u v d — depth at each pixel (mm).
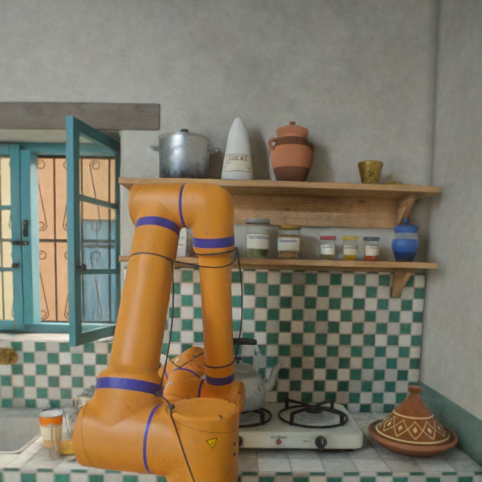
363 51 1835
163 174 1694
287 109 1852
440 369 1788
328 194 1822
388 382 1983
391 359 1971
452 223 1703
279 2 1802
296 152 1683
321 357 1961
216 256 1241
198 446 967
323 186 1683
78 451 1016
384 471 1411
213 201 1189
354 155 1882
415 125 1875
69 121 1609
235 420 1010
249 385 1590
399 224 1801
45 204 6497
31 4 1773
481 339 1484
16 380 1931
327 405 1840
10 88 1808
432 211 1882
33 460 1424
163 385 1110
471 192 1563
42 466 1384
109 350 1929
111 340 1954
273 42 1819
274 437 1517
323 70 1838
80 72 1810
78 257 1690
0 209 2027
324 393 1979
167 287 1170
